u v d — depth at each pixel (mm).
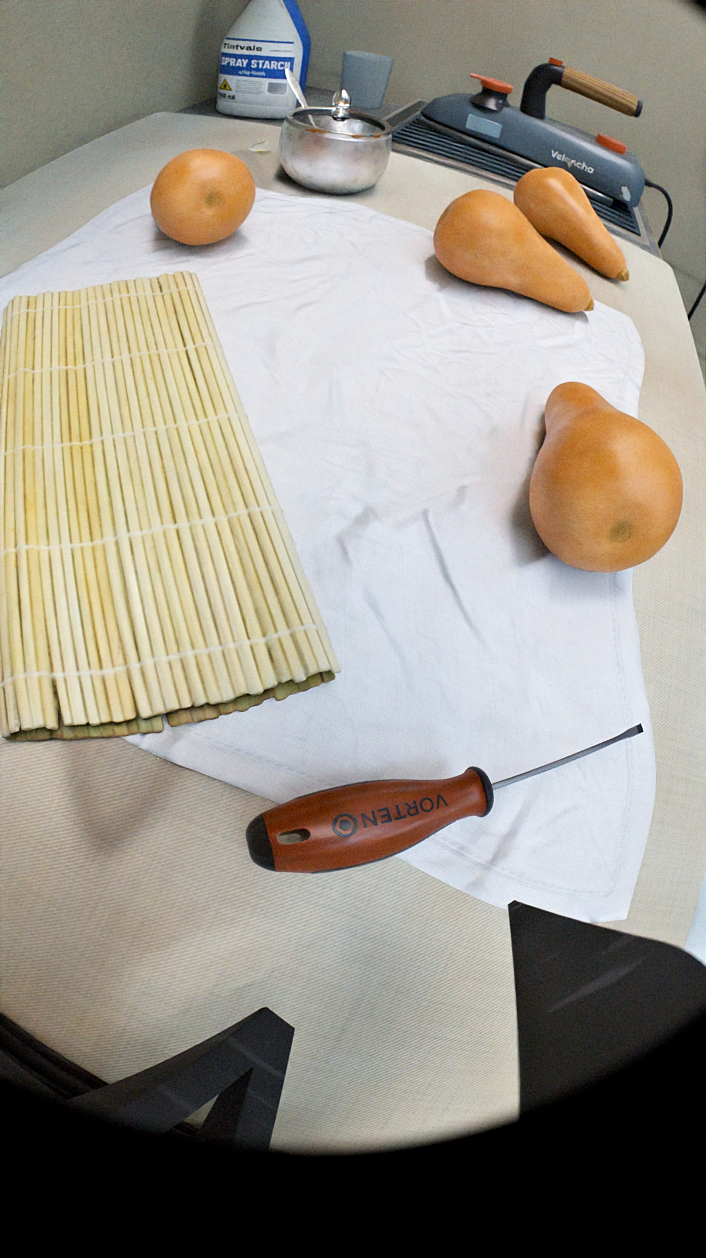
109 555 213
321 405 282
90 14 389
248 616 203
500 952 147
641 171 508
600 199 552
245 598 207
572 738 196
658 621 231
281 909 154
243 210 332
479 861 167
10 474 226
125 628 197
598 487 198
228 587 209
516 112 543
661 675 215
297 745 187
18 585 198
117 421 250
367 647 212
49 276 330
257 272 346
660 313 405
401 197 449
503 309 357
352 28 656
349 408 283
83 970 131
